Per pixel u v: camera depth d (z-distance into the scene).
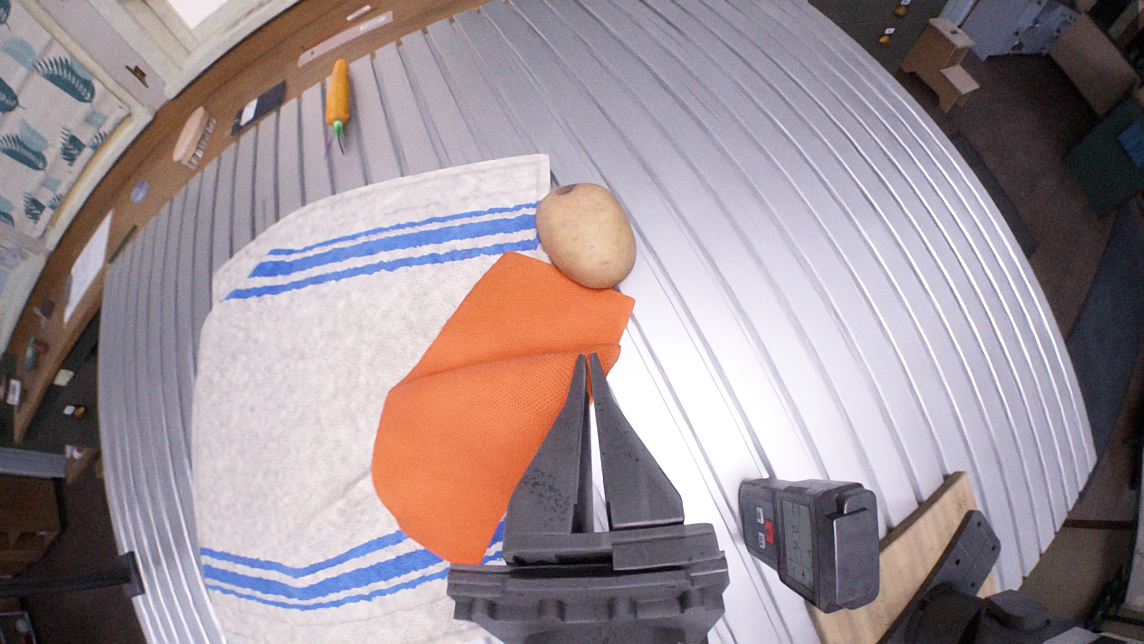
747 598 0.247
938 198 0.321
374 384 0.298
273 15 0.474
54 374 0.429
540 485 0.117
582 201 0.267
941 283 0.297
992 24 1.329
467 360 0.294
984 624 0.123
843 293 0.300
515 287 0.300
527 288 0.301
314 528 0.247
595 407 0.142
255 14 0.450
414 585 0.258
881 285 0.300
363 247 0.330
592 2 0.416
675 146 0.352
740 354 0.293
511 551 0.101
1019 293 0.288
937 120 1.421
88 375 0.548
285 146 0.386
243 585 0.256
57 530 0.971
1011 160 1.358
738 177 0.332
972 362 0.276
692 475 0.273
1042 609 0.099
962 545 0.212
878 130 0.345
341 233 0.337
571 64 0.380
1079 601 0.456
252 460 0.287
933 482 0.254
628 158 0.341
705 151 0.340
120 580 0.228
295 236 0.334
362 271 0.324
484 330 0.298
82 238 0.498
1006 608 0.120
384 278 0.321
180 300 0.343
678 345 0.297
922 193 0.323
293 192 0.363
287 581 0.253
